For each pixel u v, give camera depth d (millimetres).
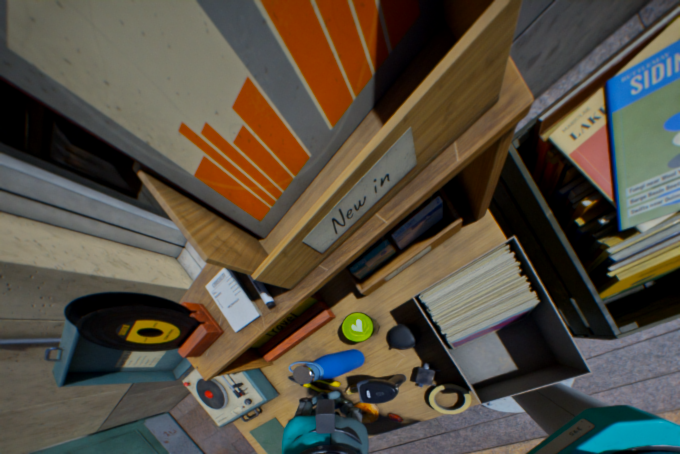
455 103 197
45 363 900
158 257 859
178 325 420
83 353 590
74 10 142
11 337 715
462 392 535
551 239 486
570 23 612
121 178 886
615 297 633
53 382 1044
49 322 730
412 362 579
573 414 522
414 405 621
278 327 638
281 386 786
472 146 234
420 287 508
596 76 359
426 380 553
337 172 281
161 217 785
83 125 184
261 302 407
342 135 259
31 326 712
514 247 351
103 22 148
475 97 201
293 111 224
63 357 535
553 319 371
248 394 751
